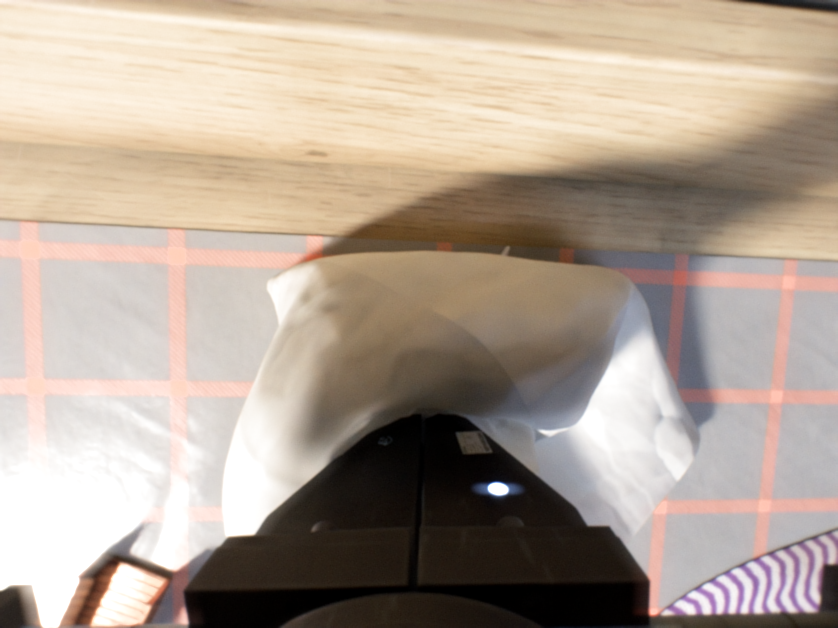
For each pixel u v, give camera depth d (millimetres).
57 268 166
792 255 197
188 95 116
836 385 204
